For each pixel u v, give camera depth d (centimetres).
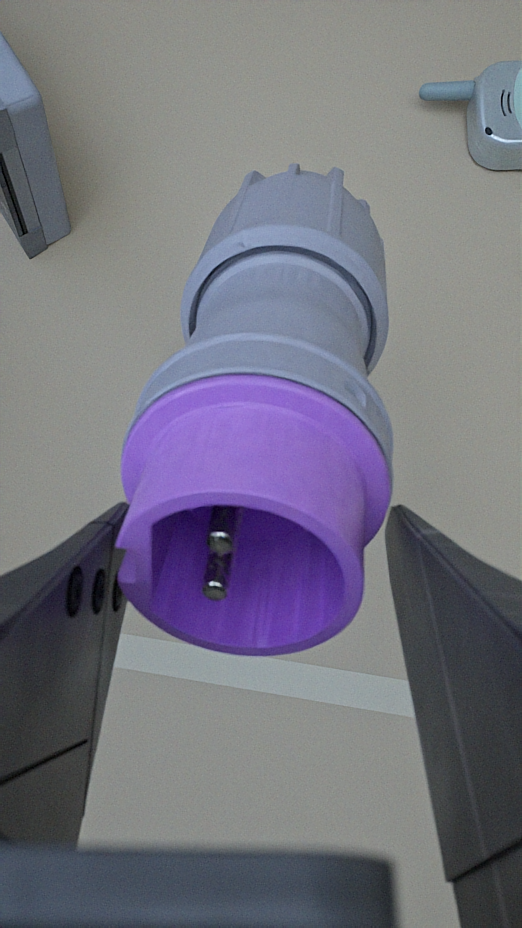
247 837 30.7
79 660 11.5
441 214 34.9
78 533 12.5
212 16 37.5
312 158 35.8
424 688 12.5
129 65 37.3
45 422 34.3
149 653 32.2
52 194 32.4
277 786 31.0
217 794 31.1
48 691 10.0
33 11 38.1
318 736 31.2
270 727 31.4
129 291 35.2
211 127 36.4
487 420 33.1
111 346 34.7
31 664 9.2
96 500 33.5
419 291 34.3
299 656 31.8
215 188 35.8
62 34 37.8
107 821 31.1
